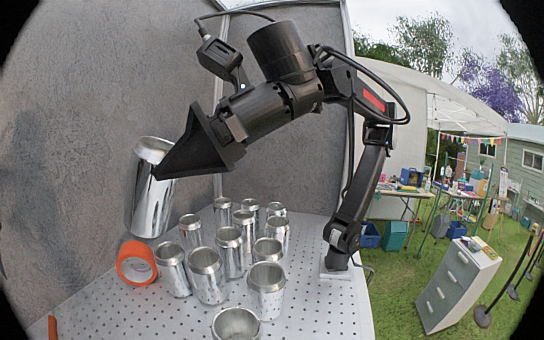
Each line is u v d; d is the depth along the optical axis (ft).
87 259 0.672
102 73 0.673
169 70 1.348
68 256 0.501
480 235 3.730
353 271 1.184
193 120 0.387
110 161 0.948
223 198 1.810
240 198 2.575
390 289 3.242
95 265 0.734
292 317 0.813
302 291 1.030
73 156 0.610
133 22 0.700
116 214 1.021
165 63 1.265
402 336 1.716
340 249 1.035
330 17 1.542
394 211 6.522
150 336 0.503
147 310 0.677
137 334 0.474
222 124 0.327
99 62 0.604
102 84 0.712
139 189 0.456
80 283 0.534
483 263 0.933
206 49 0.430
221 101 0.477
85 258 0.655
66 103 0.459
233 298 0.949
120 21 0.576
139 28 0.794
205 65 0.526
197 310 0.801
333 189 2.141
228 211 1.671
